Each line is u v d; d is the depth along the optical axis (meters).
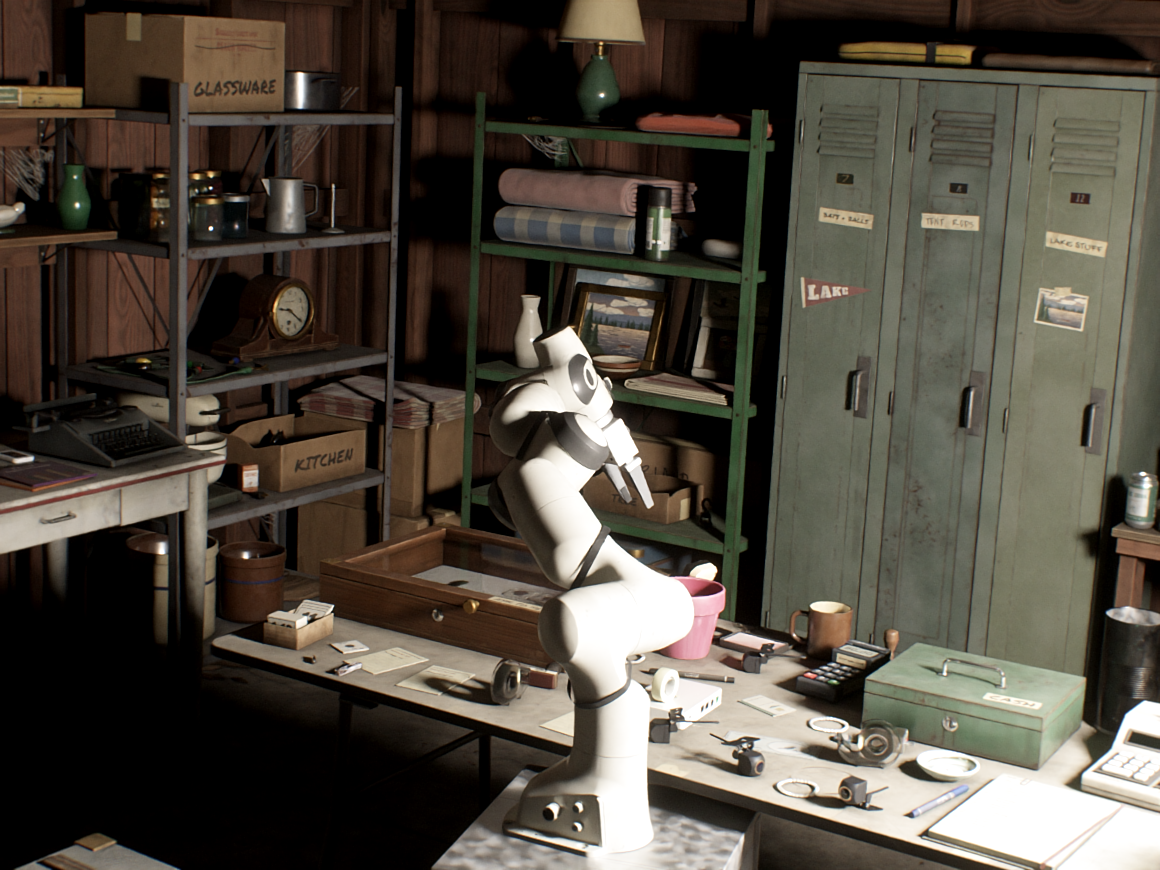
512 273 5.971
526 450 2.888
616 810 2.678
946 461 4.659
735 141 4.860
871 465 4.774
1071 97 4.362
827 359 4.798
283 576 5.461
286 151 5.754
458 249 6.072
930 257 4.607
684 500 5.280
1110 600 4.555
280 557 5.411
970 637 4.692
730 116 5.008
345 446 5.586
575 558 2.705
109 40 4.888
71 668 4.655
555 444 2.857
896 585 4.781
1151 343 4.533
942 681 3.042
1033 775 2.896
